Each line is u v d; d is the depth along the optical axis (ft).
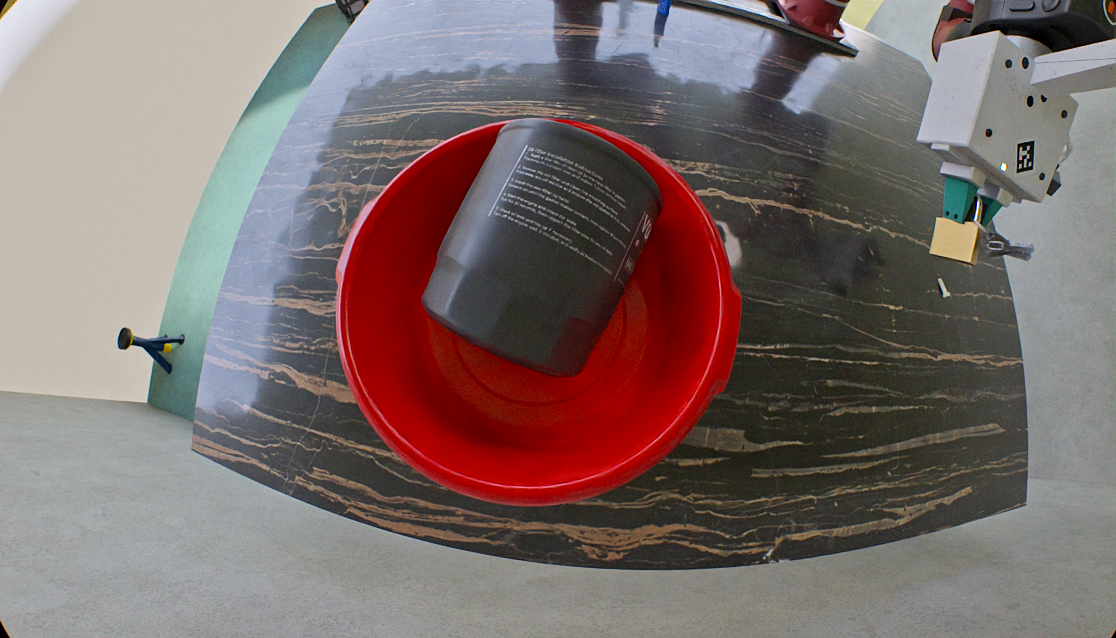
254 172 4.903
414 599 1.522
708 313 1.086
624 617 1.564
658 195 1.028
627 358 1.443
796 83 1.873
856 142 1.759
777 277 1.528
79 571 0.605
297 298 1.526
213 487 2.068
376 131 1.762
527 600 1.716
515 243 0.887
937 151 0.546
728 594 1.735
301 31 6.049
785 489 1.299
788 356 1.440
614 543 1.271
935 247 0.650
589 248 0.924
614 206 0.932
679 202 1.147
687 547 1.257
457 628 1.334
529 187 0.893
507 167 0.928
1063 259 2.232
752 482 1.314
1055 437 2.176
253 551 1.450
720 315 1.021
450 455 1.011
